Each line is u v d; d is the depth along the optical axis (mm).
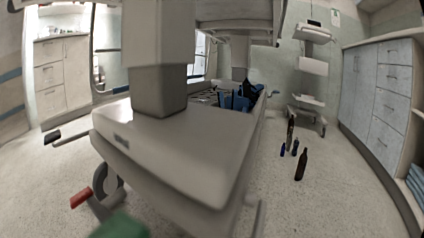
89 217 390
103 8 1729
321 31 892
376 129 515
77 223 343
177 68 349
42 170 472
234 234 430
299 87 1611
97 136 386
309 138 1096
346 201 424
